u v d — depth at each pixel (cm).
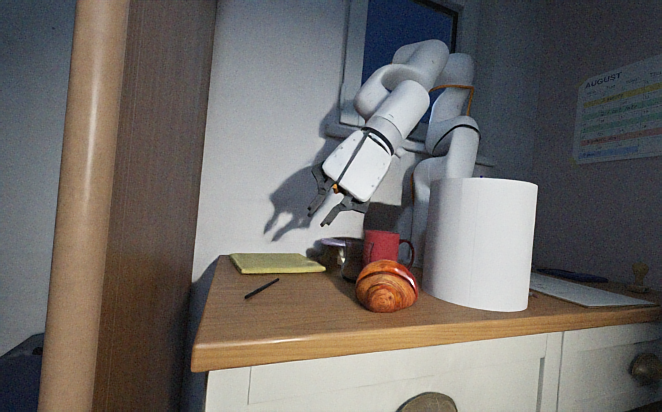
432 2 108.8
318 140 83.1
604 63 96.2
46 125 60.8
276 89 78.2
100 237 19.8
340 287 51.8
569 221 102.0
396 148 52.1
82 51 18.7
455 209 49.2
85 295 19.3
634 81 88.3
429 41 71.4
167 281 42.4
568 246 101.7
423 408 36.9
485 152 107.8
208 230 73.0
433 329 37.3
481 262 46.6
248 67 75.4
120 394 26.3
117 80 20.1
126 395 28.1
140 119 25.0
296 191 81.1
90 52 18.8
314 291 47.9
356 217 88.3
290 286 49.5
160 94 30.2
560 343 48.7
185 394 72.1
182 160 45.3
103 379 22.1
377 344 34.3
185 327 67.3
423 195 82.2
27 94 59.5
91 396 20.3
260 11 76.1
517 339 44.8
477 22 115.4
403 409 36.9
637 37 88.6
